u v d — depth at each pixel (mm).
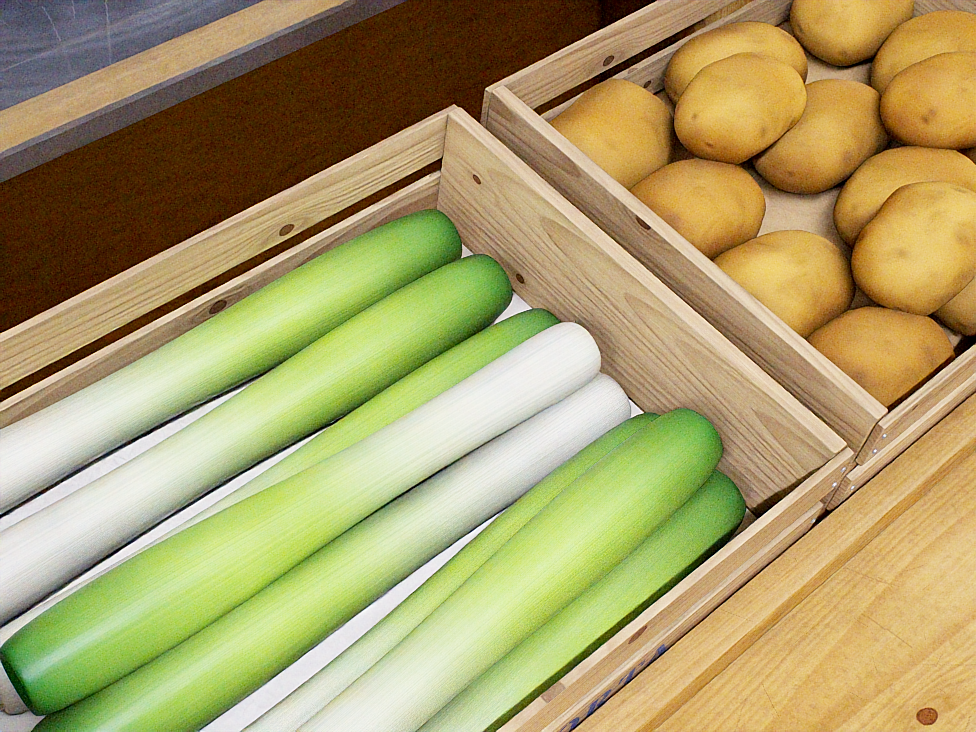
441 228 774
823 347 737
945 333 765
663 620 610
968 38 911
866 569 732
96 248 1048
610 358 763
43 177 983
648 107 837
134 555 636
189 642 601
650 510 641
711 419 718
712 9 903
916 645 696
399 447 654
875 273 752
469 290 746
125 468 662
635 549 648
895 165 831
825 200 883
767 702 674
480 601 602
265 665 613
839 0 930
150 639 581
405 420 667
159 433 716
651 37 872
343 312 740
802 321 758
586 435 711
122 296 678
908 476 734
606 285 731
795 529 686
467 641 593
